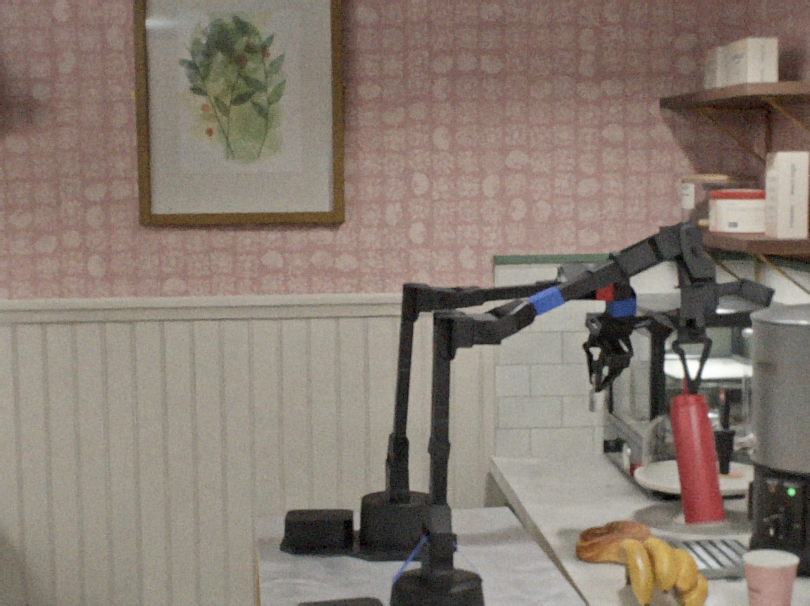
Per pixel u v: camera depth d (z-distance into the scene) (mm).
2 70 3163
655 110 3283
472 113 3252
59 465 3256
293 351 3271
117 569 3290
